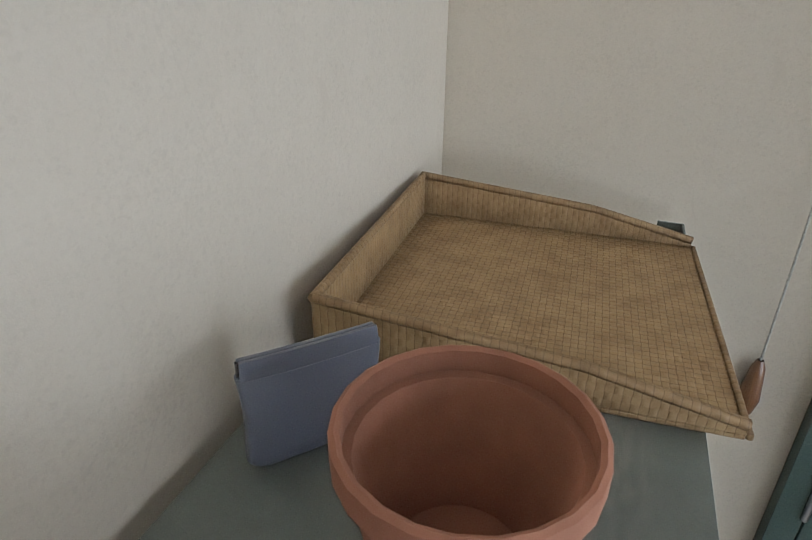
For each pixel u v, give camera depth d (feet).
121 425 1.177
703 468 1.386
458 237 2.514
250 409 1.260
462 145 3.012
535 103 2.803
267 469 1.361
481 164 3.021
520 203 2.600
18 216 0.892
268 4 1.411
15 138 0.867
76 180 0.981
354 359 1.356
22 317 0.927
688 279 2.209
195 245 1.305
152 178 1.147
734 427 1.462
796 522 3.151
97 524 1.156
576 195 2.921
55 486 1.043
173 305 1.268
